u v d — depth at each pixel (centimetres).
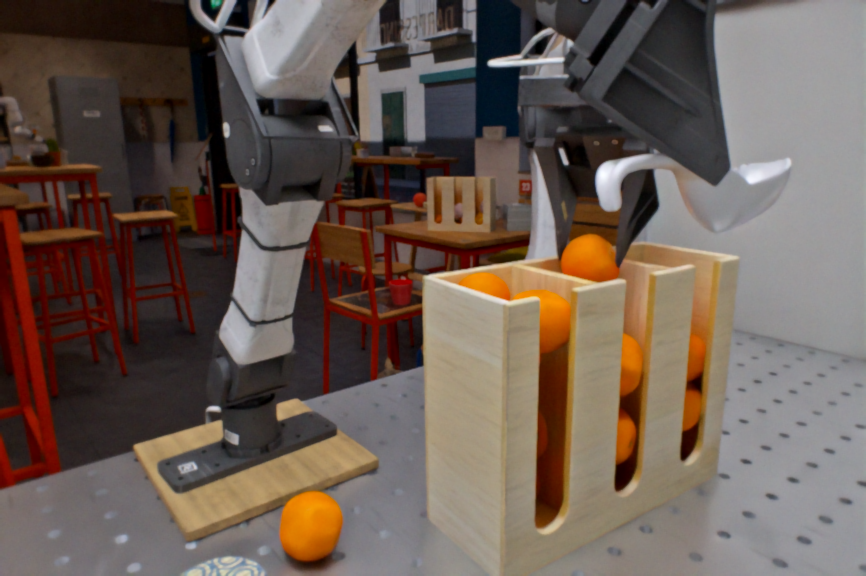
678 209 124.5
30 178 308.4
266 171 50.1
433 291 54.4
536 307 47.6
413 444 76.2
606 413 55.1
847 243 101.5
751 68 109.2
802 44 102.2
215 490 64.3
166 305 449.7
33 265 460.5
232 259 621.4
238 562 54.6
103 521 61.6
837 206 101.8
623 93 31.1
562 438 57.9
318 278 530.7
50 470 174.1
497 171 399.3
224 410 68.5
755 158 111.0
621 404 64.5
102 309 338.9
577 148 60.8
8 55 675.9
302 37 45.5
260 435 69.1
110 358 340.7
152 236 780.6
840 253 102.6
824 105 101.1
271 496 63.1
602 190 30.4
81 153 691.7
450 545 57.2
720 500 63.7
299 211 55.3
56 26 696.3
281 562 55.2
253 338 61.9
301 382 303.2
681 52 30.0
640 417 59.3
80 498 65.6
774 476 68.0
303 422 77.3
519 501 50.8
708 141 30.8
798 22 102.2
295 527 53.1
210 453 69.9
